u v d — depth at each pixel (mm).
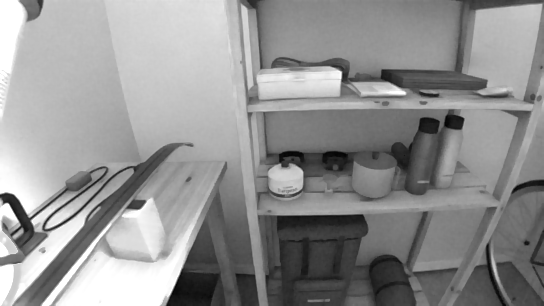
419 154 635
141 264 405
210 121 1009
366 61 841
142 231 379
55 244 449
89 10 759
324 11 786
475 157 941
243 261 1352
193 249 1356
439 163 676
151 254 400
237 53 516
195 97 971
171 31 866
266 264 1343
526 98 494
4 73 231
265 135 963
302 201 714
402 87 655
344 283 864
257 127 943
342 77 784
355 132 962
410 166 675
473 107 500
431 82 633
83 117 772
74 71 721
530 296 949
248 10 766
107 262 408
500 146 903
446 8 720
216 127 1018
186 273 863
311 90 574
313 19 802
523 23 685
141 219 378
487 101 500
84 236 306
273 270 1284
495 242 1132
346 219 812
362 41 813
